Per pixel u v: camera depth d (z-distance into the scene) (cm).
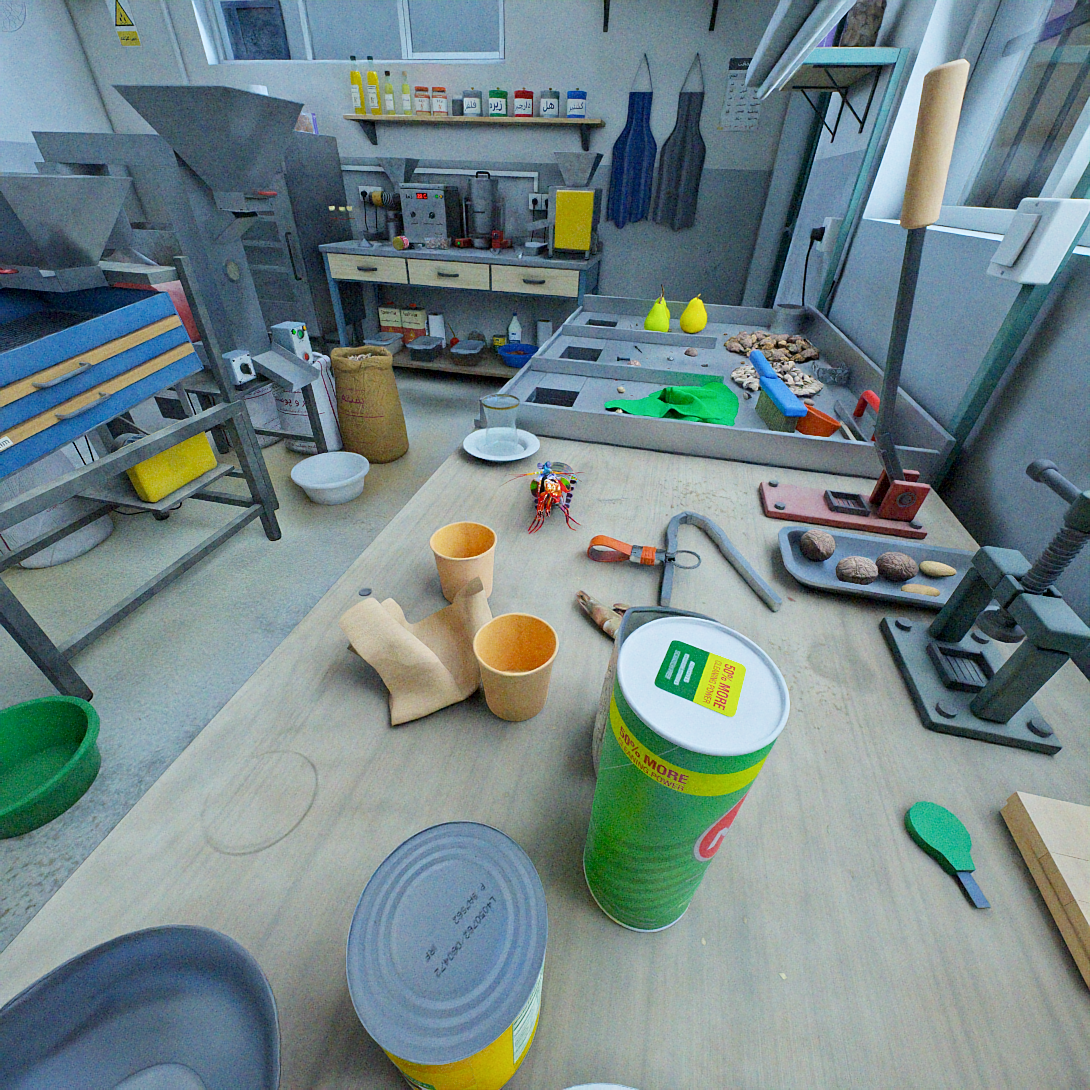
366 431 242.7
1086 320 54.1
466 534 49.3
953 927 28.1
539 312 358.6
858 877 30.0
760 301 314.5
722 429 73.7
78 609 164.1
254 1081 21.5
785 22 75.0
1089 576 48.8
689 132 282.5
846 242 136.8
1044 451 56.8
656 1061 23.4
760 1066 23.4
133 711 134.0
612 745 21.1
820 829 32.2
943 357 80.4
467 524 48.6
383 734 36.7
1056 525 53.6
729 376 110.3
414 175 328.0
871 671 43.1
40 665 125.2
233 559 187.8
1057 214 52.3
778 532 60.2
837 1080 23.1
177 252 333.8
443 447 272.4
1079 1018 25.1
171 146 151.2
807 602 50.1
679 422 74.7
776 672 19.9
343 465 237.0
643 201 303.0
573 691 40.3
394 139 319.1
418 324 364.5
